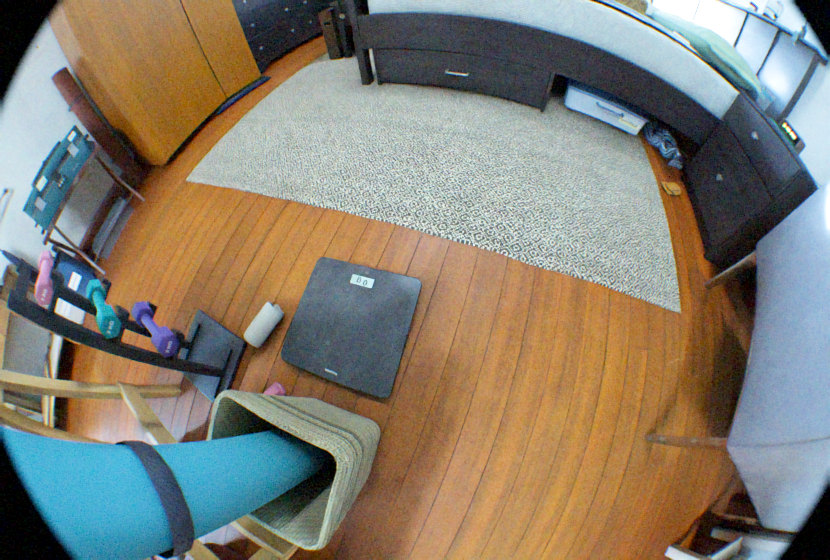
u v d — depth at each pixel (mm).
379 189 794
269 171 876
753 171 346
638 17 428
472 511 416
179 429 466
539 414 510
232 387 542
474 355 579
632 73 614
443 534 390
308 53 1598
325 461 358
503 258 682
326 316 604
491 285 651
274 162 898
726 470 285
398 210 754
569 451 461
